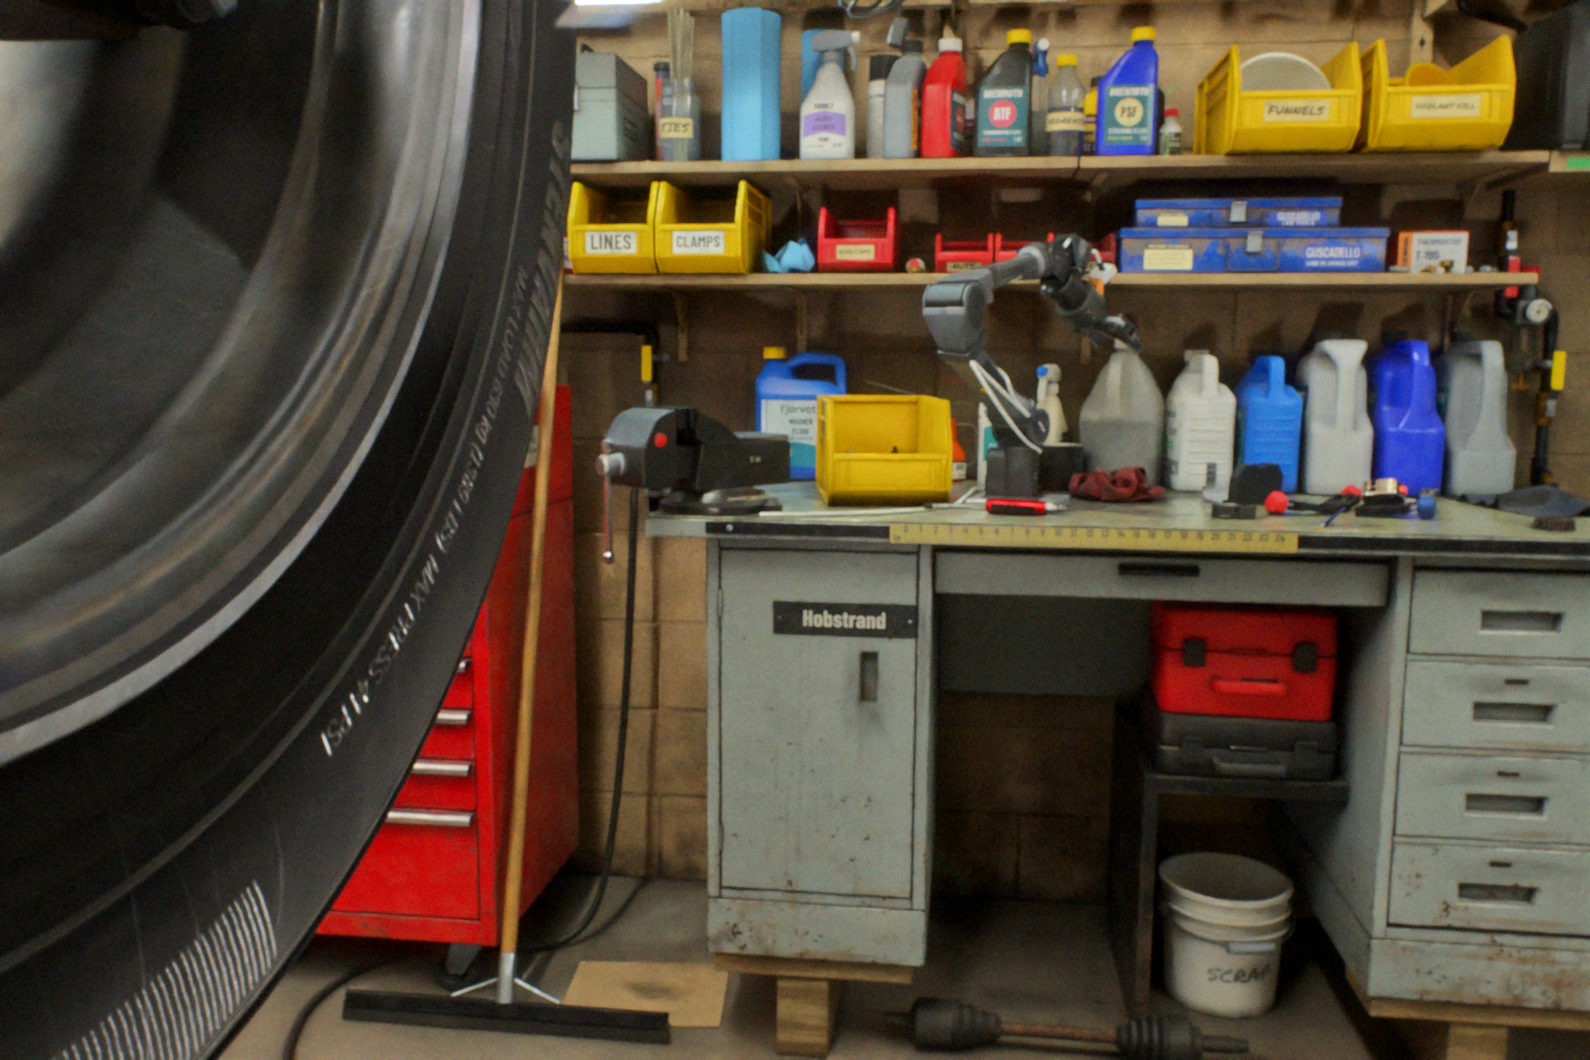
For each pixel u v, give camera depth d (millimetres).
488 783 2300
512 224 404
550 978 2496
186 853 241
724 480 2078
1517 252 2552
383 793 322
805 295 2736
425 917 2360
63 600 229
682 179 2543
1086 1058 2224
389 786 326
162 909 233
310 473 306
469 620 377
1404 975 2045
